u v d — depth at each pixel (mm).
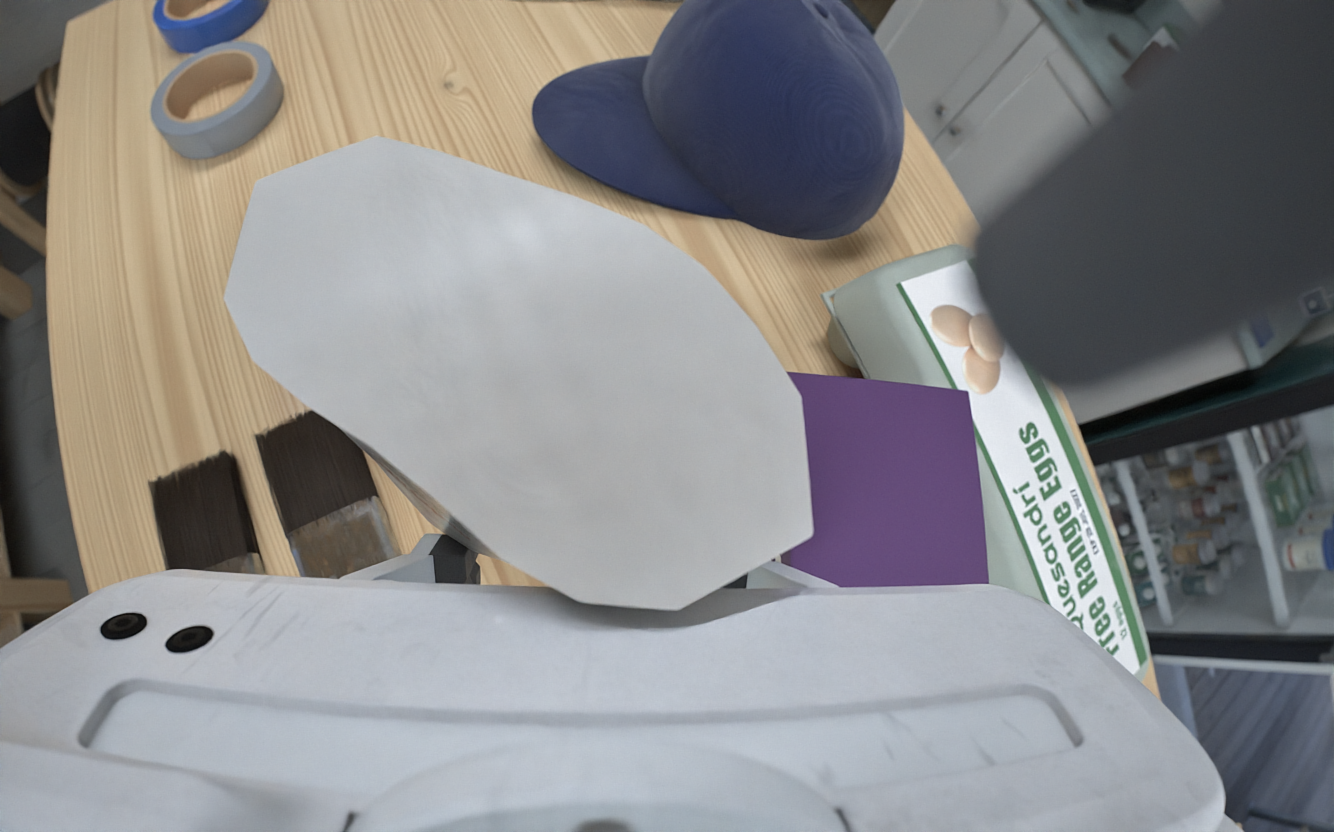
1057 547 258
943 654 85
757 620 94
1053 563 256
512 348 86
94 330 243
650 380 89
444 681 73
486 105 309
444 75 307
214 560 231
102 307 246
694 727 72
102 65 259
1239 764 1769
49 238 241
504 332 86
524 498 83
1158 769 56
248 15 276
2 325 1096
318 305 81
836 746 68
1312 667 1083
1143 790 53
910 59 1235
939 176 373
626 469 87
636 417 88
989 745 67
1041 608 101
